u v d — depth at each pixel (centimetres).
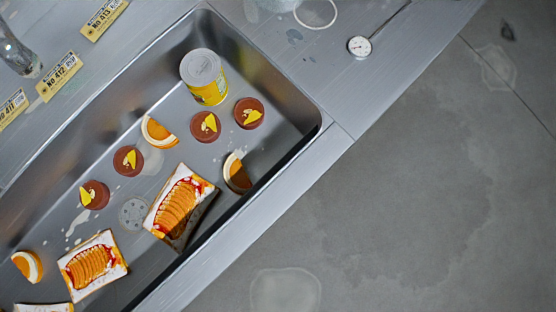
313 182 49.3
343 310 128.8
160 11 56.0
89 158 64.4
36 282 60.7
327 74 52.6
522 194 135.4
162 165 66.4
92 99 53.1
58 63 54.4
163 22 55.5
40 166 53.8
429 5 55.1
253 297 130.9
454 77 147.5
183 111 68.6
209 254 47.6
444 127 142.7
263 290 131.4
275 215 48.5
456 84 146.8
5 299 61.3
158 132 64.3
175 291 46.6
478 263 130.2
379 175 139.3
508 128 141.9
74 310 60.8
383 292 129.6
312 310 129.2
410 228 134.5
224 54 69.0
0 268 62.7
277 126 67.4
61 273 62.4
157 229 62.9
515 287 127.0
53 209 65.2
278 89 59.4
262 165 65.9
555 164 137.5
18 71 31.3
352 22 54.5
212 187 63.6
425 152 140.7
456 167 139.0
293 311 129.3
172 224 62.7
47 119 52.6
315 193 138.6
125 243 63.5
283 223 136.6
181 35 58.7
